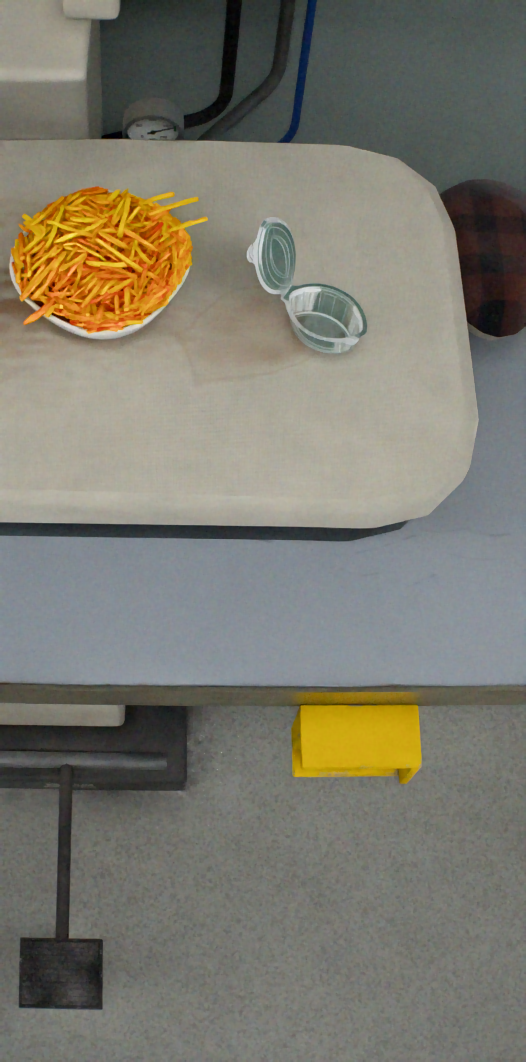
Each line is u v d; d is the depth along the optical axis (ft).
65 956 5.102
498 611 3.748
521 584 3.792
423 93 5.655
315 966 5.649
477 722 6.224
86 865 5.760
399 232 3.561
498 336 4.001
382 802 6.011
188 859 5.816
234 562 3.743
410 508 3.249
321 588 3.731
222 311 3.390
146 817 5.883
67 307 3.068
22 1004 5.005
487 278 3.945
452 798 6.047
